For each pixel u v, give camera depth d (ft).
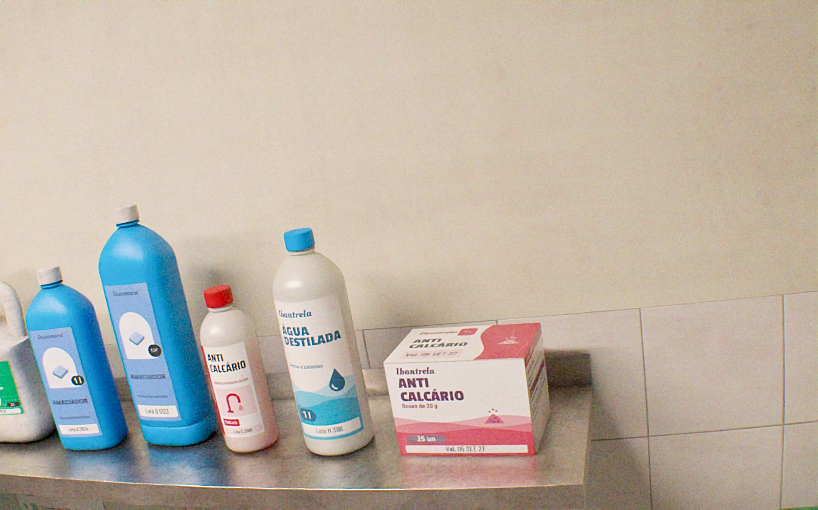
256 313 3.573
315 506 2.773
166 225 3.573
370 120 3.211
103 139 3.543
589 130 3.007
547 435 2.871
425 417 2.838
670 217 3.014
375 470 2.825
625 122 2.965
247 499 2.843
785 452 3.134
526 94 3.031
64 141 3.602
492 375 2.712
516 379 2.688
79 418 3.265
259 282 3.528
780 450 3.137
